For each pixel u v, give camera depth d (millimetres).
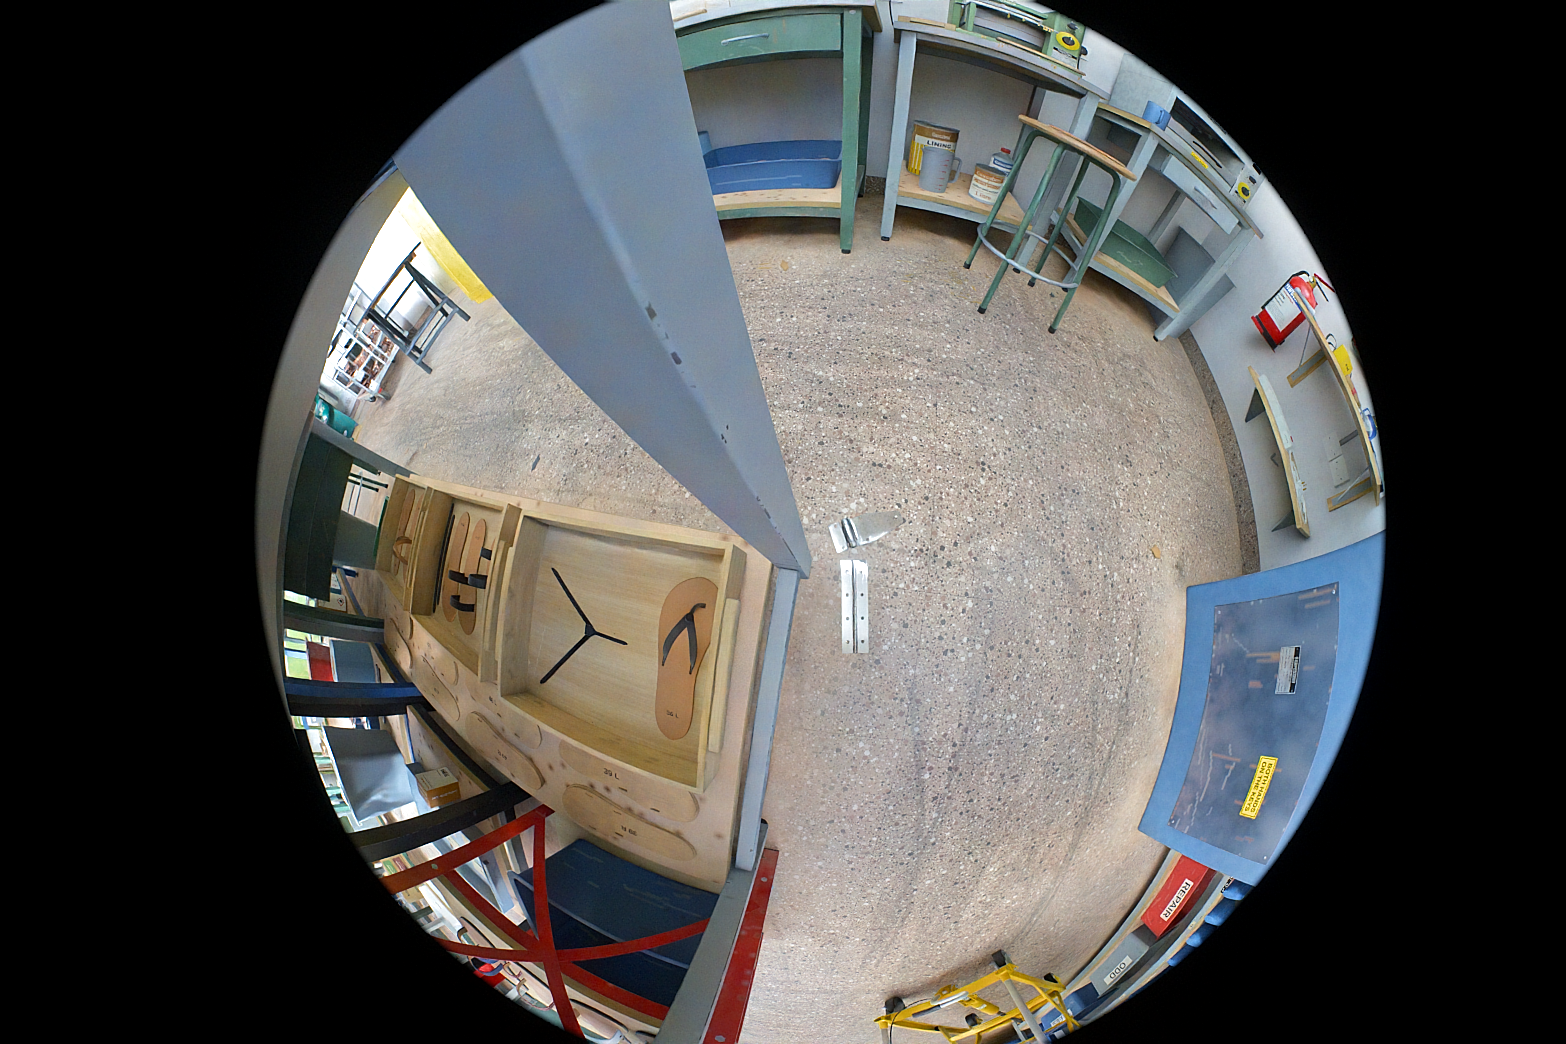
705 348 74
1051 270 911
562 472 707
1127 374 774
